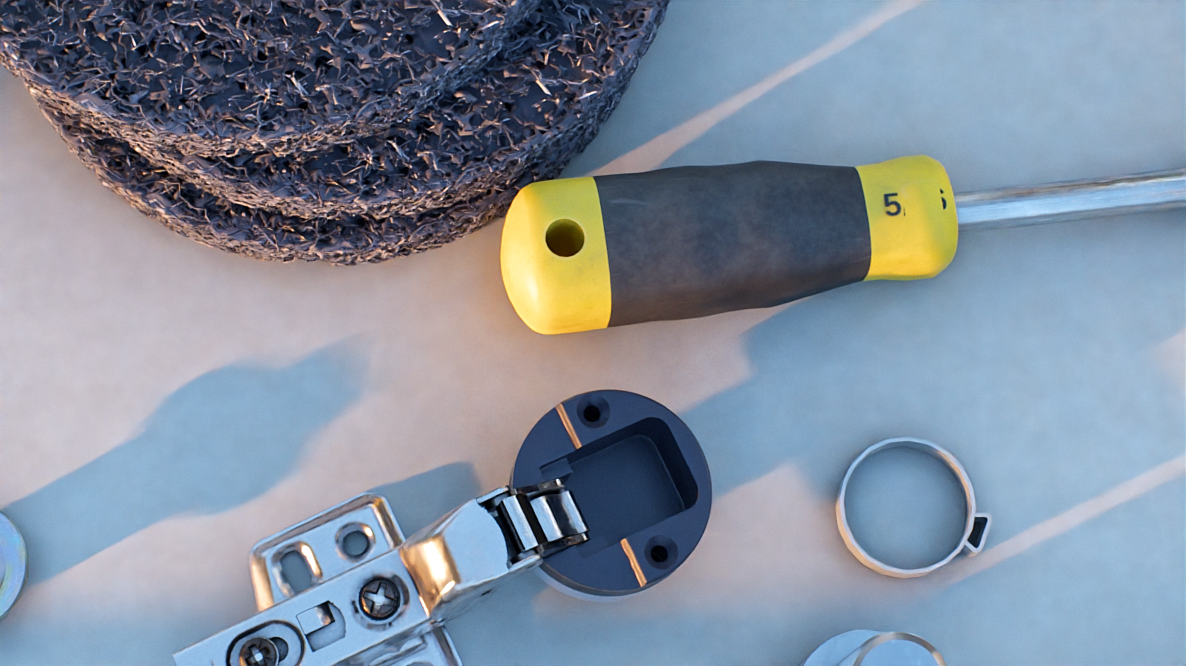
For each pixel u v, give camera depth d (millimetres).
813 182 507
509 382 520
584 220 497
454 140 508
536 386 520
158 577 508
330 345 521
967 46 542
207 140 492
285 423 517
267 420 517
